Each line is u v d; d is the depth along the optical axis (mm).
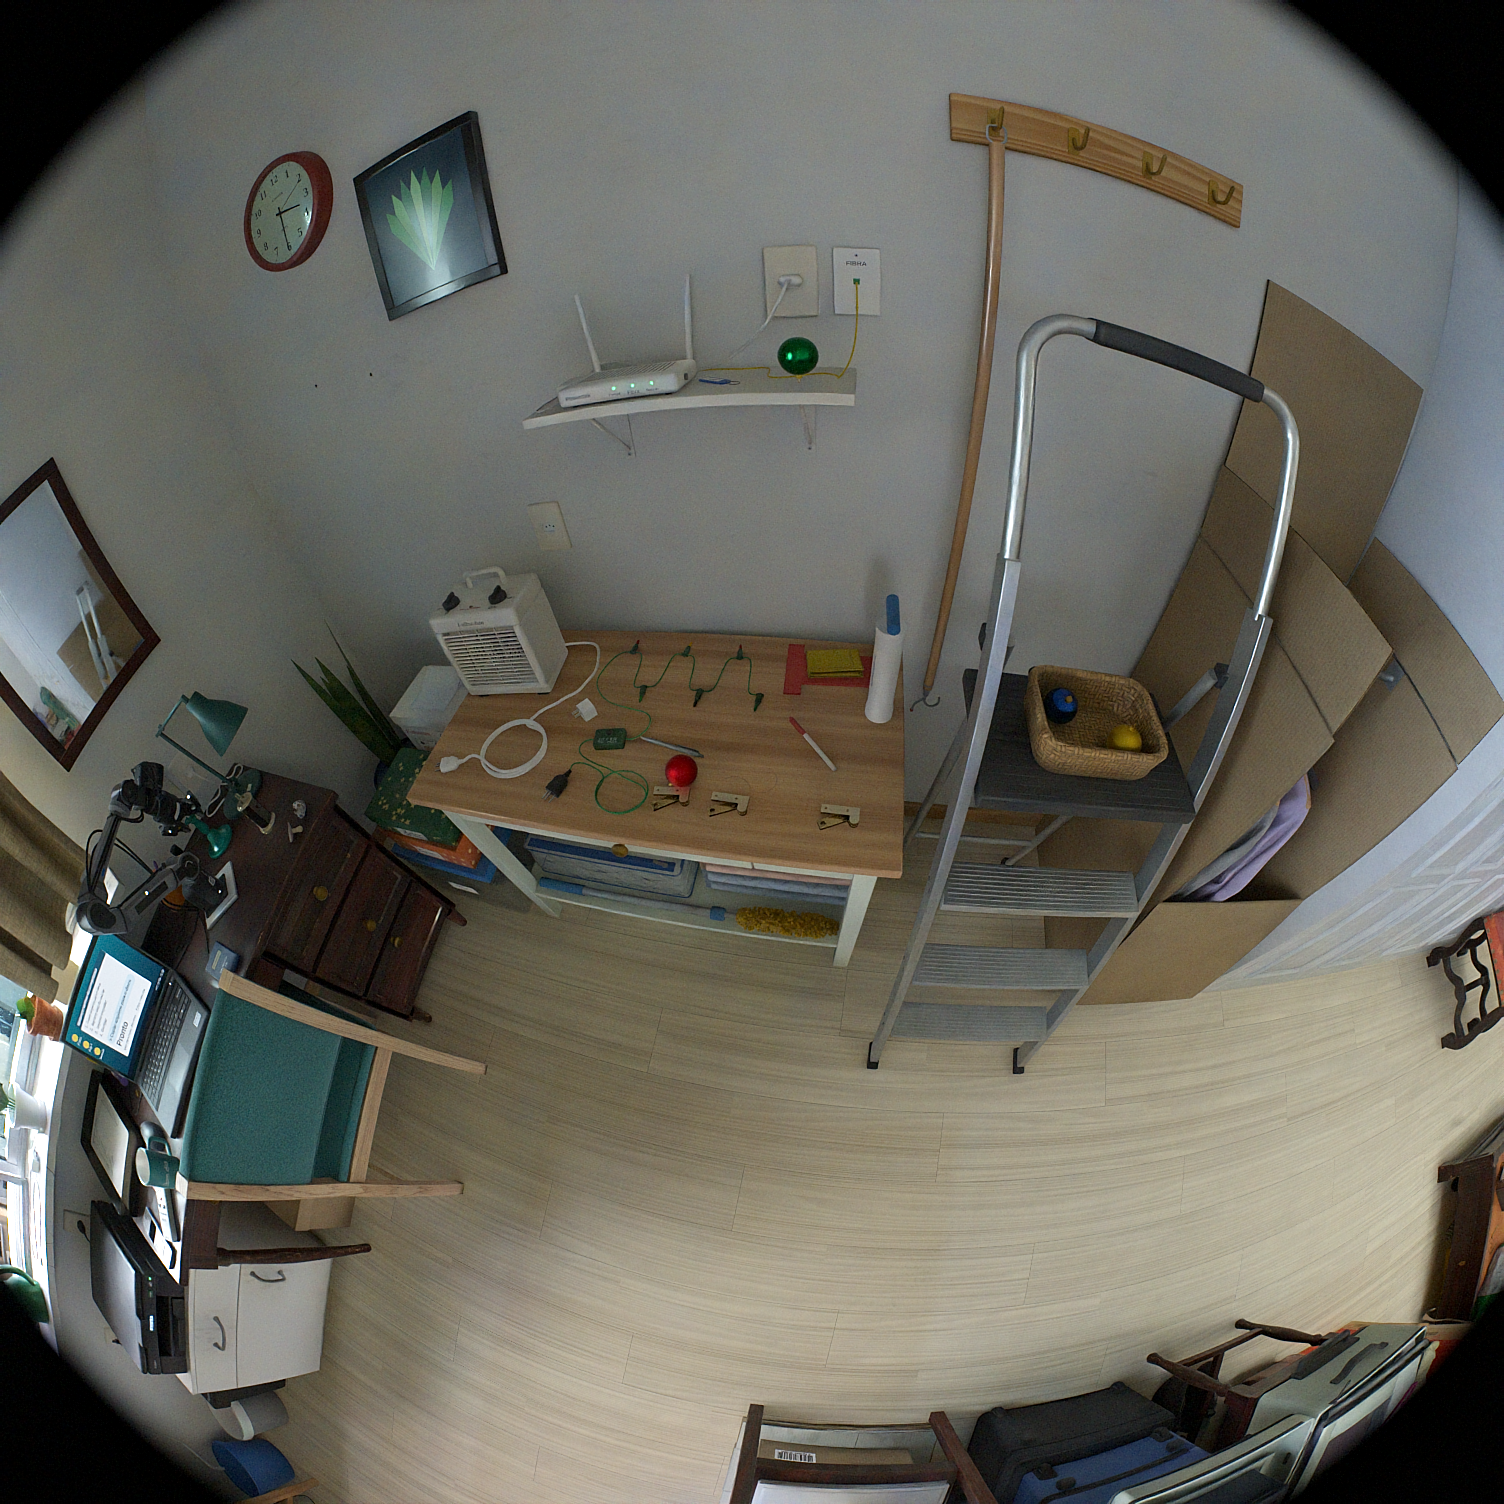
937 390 687
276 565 1105
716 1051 1249
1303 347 351
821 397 579
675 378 596
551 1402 548
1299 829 786
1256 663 499
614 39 230
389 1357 531
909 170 402
